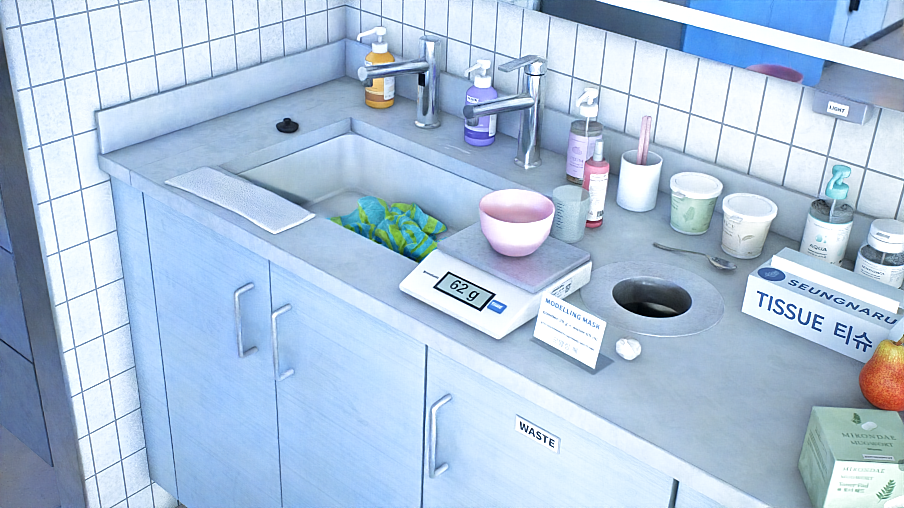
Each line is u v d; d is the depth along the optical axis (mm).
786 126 1687
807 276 1499
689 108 1792
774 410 1337
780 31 1598
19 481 2477
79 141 1890
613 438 1307
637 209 1798
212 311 1889
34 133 1819
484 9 2013
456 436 1547
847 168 1566
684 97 1791
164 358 2075
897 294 1474
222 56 2064
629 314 1517
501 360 1408
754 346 1460
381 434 1673
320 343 1697
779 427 1308
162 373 2104
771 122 1702
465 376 1486
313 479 1861
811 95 1641
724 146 1773
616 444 1307
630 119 1879
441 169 1994
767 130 1711
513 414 1446
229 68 2087
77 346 2047
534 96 1876
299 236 1683
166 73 1979
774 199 1731
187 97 2017
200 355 1975
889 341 1319
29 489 2455
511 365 1399
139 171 1865
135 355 2155
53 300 1963
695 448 1266
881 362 1321
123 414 2198
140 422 2242
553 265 1522
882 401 1323
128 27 1884
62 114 1846
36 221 1877
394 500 1714
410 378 1572
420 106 2067
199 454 2121
